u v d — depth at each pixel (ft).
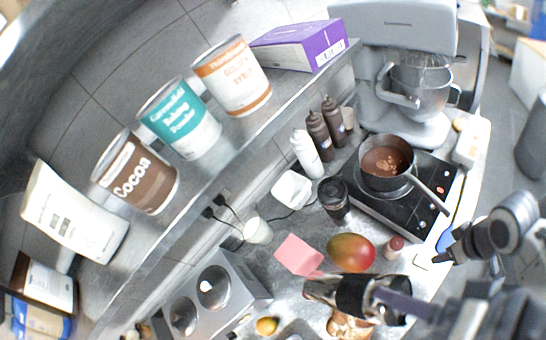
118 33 0.850
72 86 0.780
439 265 1.210
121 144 0.678
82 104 0.891
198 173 0.914
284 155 2.479
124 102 1.115
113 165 0.649
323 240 1.921
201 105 0.934
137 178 0.747
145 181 0.781
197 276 1.806
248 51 0.863
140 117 0.761
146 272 0.769
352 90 2.888
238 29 1.413
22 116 0.370
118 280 0.728
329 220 2.024
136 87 1.130
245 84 0.910
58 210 0.578
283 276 1.864
